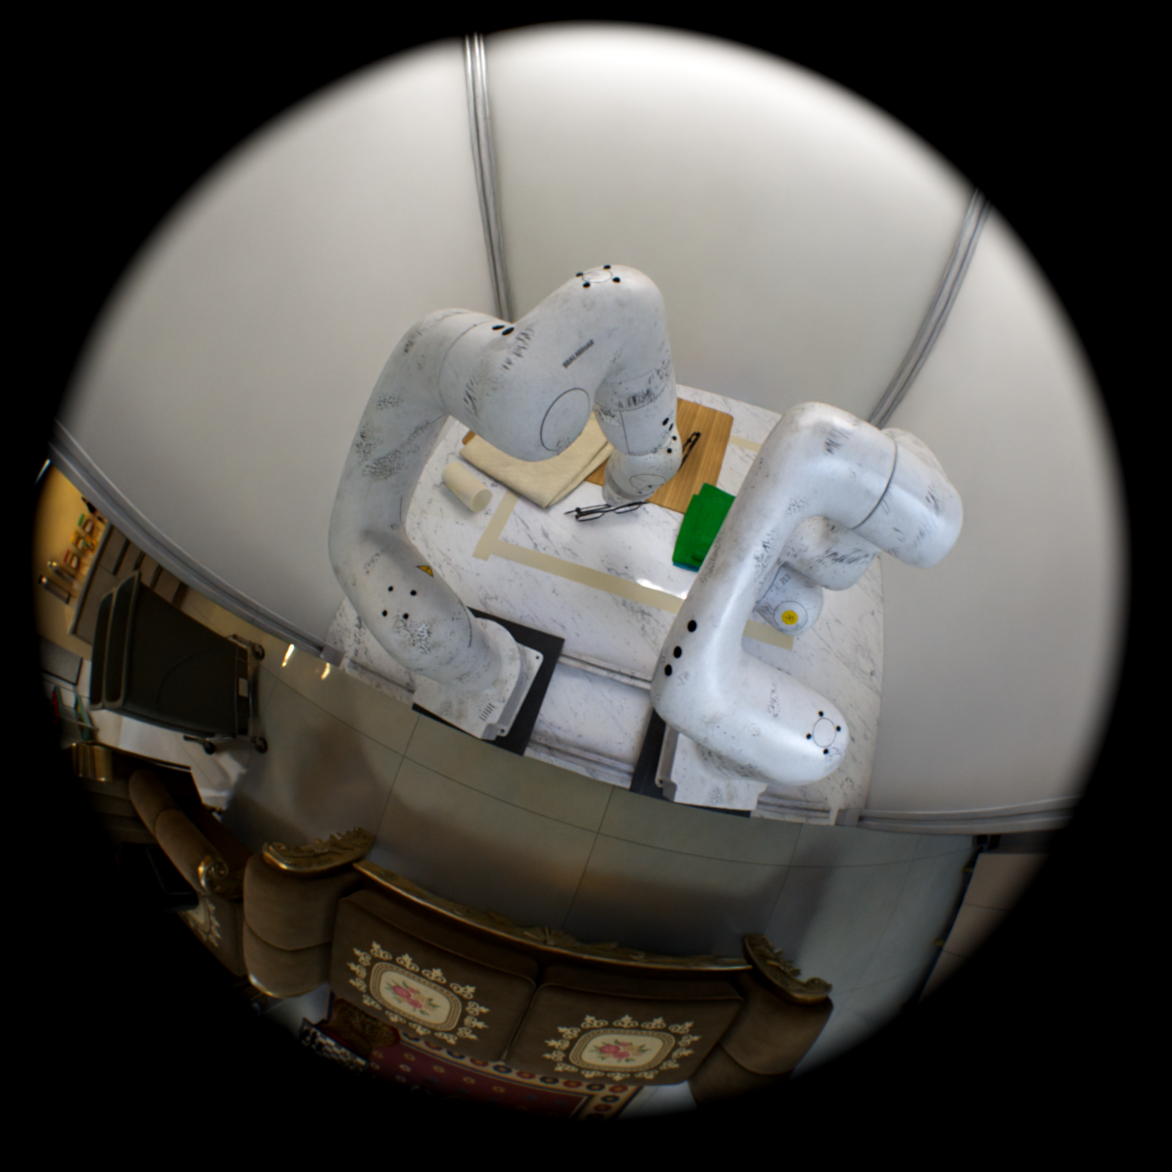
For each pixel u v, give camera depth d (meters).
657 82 0.210
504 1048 0.428
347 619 0.586
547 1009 0.524
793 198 0.361
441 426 0.308
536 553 0.639
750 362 0.723
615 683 0.541
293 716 1.330
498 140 0.380
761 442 0.761
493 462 0.708
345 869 0.807
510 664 0.454
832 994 0.629
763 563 0.229
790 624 0.419
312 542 0.498
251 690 1.367
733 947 0.904
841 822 0.407
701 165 0.370
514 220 0.567
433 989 0.527
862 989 0.584
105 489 0.130
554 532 0.657
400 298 0.482
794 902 0.971
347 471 0.275
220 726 1.000
